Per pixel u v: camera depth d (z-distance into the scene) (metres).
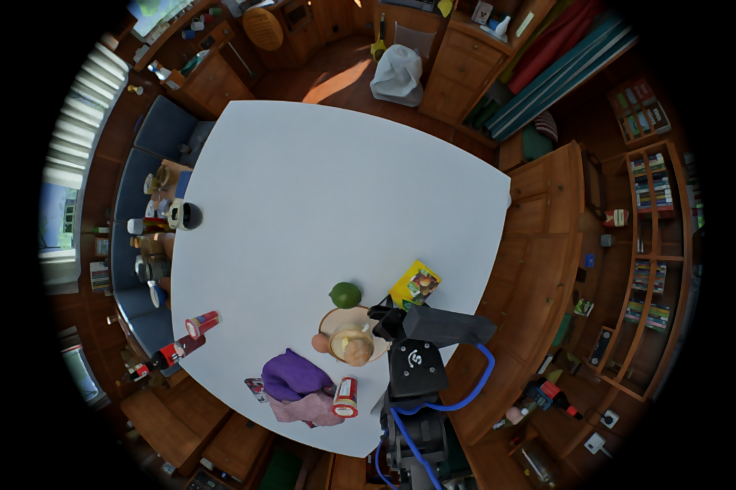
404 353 0.147
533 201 0.718
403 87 1.031
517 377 0.407
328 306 0.355
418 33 0.710
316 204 0.364
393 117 1.226
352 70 1.256
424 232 0.361
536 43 0.289
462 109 0.981
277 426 0.331
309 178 0.367
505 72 0.622
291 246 0.361
